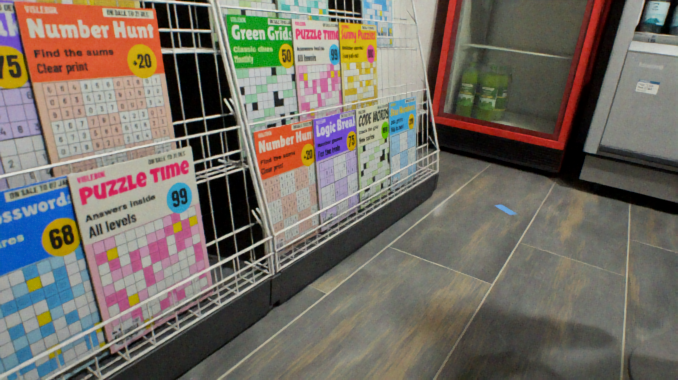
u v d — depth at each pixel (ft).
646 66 5.314
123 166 2.101
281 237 3.188
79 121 2.027
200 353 2.561
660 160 5.476
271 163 3.009
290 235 3.273
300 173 3.293
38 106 1.869
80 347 2.023
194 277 2.399
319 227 3.371
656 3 5.457
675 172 5.580
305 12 3.502
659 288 3.893
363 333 2.983
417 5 6.385
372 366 2.704
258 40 2.949
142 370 2.212
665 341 3.135
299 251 3.333
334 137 3.602
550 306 3.482
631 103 5.503
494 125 6.806
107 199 2.051
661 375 2.788
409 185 4.822
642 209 5.776
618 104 5.582
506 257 4.182
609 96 5.612
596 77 8.663
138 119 2.284
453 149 7.696
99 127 2.111
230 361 2.630
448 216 4.959
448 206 5.235
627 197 6.178
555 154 6.532
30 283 1.812
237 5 2.929
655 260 4.407
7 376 1.764
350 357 2.759
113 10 2.102
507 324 3.217
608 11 6.661
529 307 3.444
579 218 5.271
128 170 2.126
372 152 4.170
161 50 2.444
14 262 1.752
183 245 2.462
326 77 3.639
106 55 2.100
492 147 7.010
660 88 5.298
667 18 6.555
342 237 3.701
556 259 4.235
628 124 5.582
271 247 2.932
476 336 3.059
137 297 2.242
